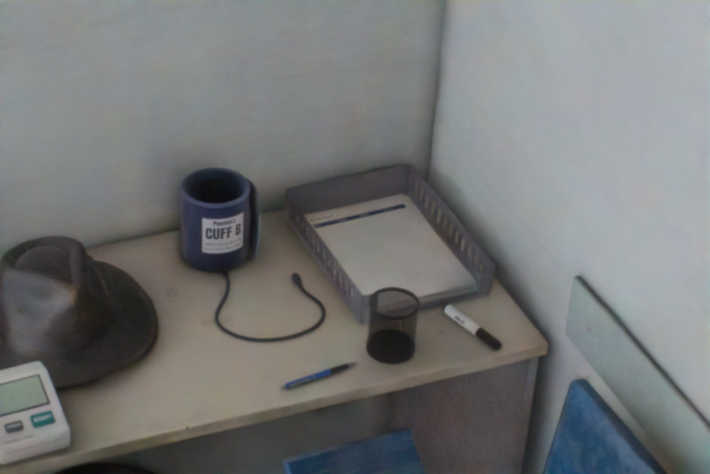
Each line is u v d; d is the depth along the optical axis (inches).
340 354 111.92
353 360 111.49
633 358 104.27
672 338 100.61
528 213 115.16
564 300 112.59
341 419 139.81
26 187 115.61
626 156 101.79
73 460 102.95
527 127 113.00
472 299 117.61
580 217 108.50
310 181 125.12
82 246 111.07
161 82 115.40
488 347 113.35
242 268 119.12
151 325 112.85
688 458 100.20
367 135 124.90
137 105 115.63
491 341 112.87
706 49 91.73
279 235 122.64
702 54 92.18
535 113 111.58
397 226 123.19
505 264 119.89
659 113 97.43
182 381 108.79
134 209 120.21
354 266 119.12
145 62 114.03
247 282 117.82
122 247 120.39
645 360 103.01
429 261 119.82
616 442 100.22
